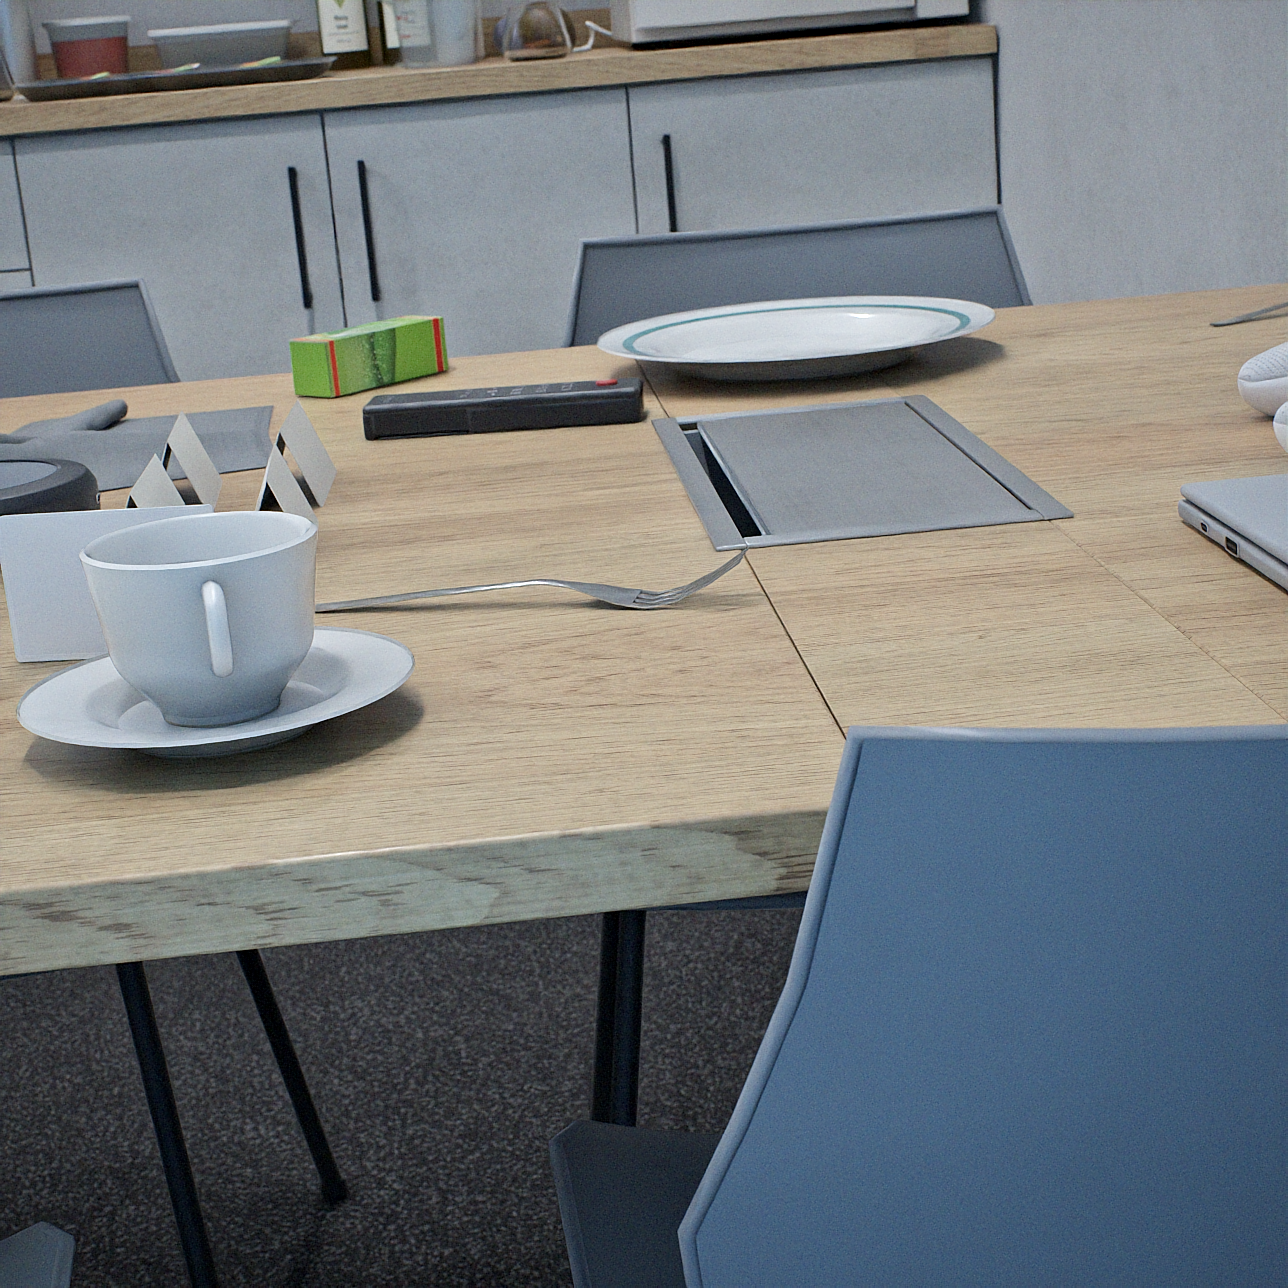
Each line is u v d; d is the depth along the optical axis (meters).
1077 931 0.560
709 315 1.585
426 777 0.740
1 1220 1.979
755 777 0.715
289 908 0.681
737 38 3.407
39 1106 2.186
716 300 1.778
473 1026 2.282
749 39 3.270
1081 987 0.567
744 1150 0.595
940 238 1.765
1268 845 0.547
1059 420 1.236
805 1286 0.607
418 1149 2.043
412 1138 2.064
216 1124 2.121
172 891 0.676
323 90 2.931
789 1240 0.602
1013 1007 0.571
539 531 1.074
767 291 1.781
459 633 0.909
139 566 0.754
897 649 0.839
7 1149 2.106
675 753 0.744
